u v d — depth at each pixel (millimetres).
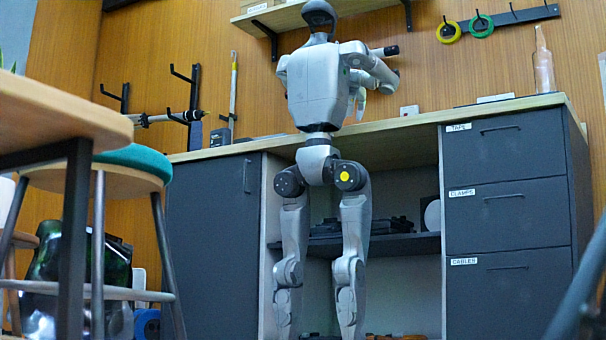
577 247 1919
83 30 4235
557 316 437
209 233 2700
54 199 3887
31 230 3703
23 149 879
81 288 777
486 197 2120
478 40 2887
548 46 2700
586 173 2339
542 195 2018
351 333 2026
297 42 3428
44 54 3929
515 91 2745
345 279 2057
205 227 2718
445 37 2980
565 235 1949
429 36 3025
